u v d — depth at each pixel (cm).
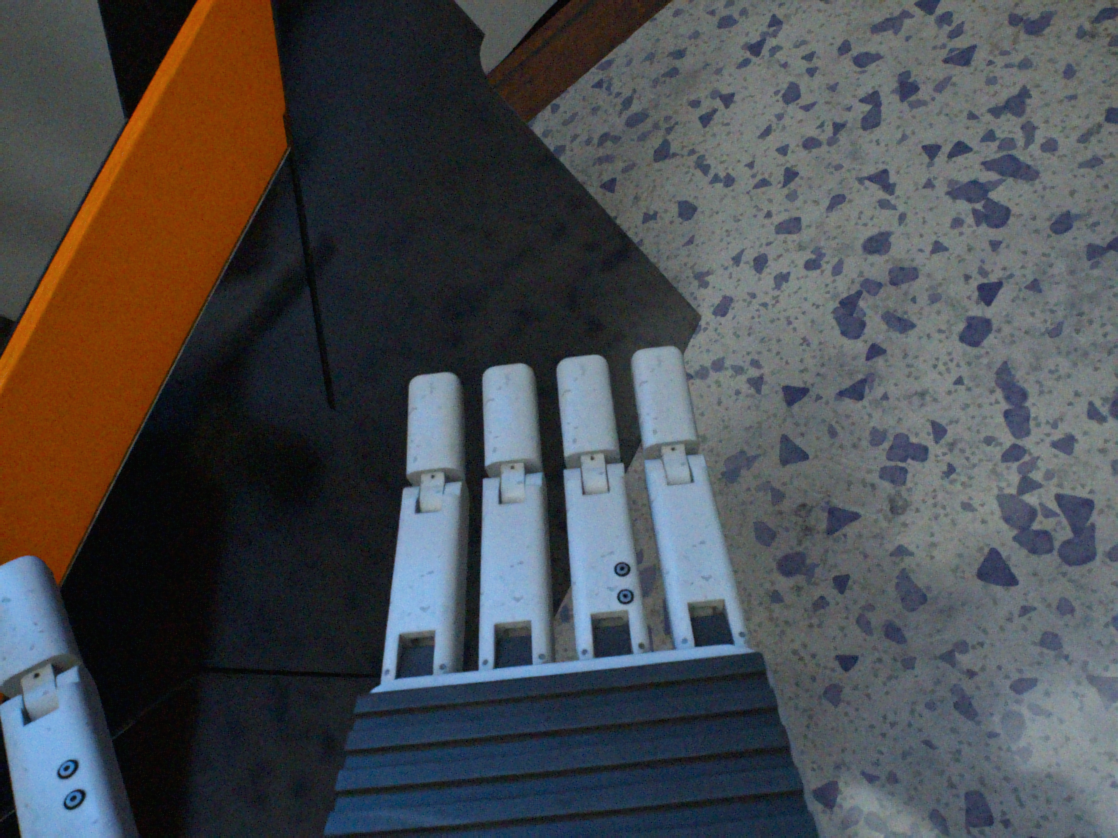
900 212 33.3
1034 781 24.0
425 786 11.1
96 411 18.5
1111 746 23.1
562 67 51.1
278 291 20.6
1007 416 28.1
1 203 51.7
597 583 15.1
